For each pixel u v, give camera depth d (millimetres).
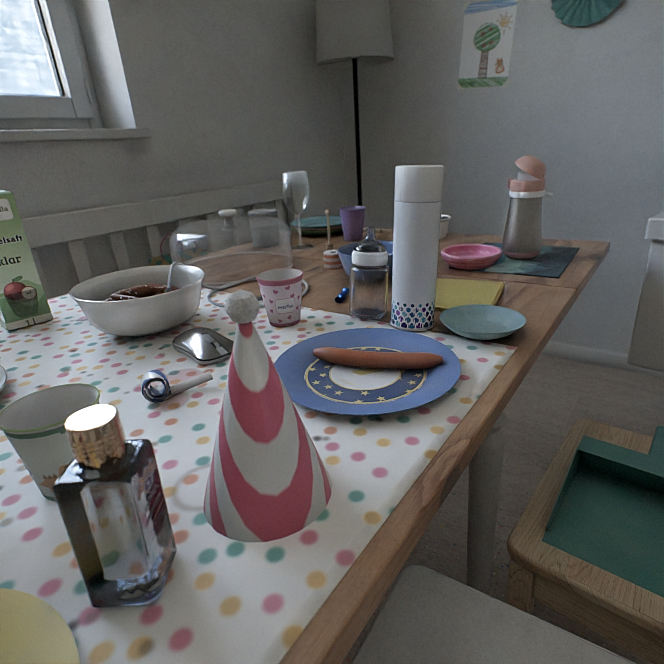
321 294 890
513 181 973
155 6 1542
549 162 1966
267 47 1950
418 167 614
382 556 332
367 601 309
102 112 1624
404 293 677
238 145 1910
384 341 654
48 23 1461
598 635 1026
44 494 404
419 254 652
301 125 2195
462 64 2027
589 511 743
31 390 597
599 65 1769
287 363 598
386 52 1959
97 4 1454
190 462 442
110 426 273
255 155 1994
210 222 1109
